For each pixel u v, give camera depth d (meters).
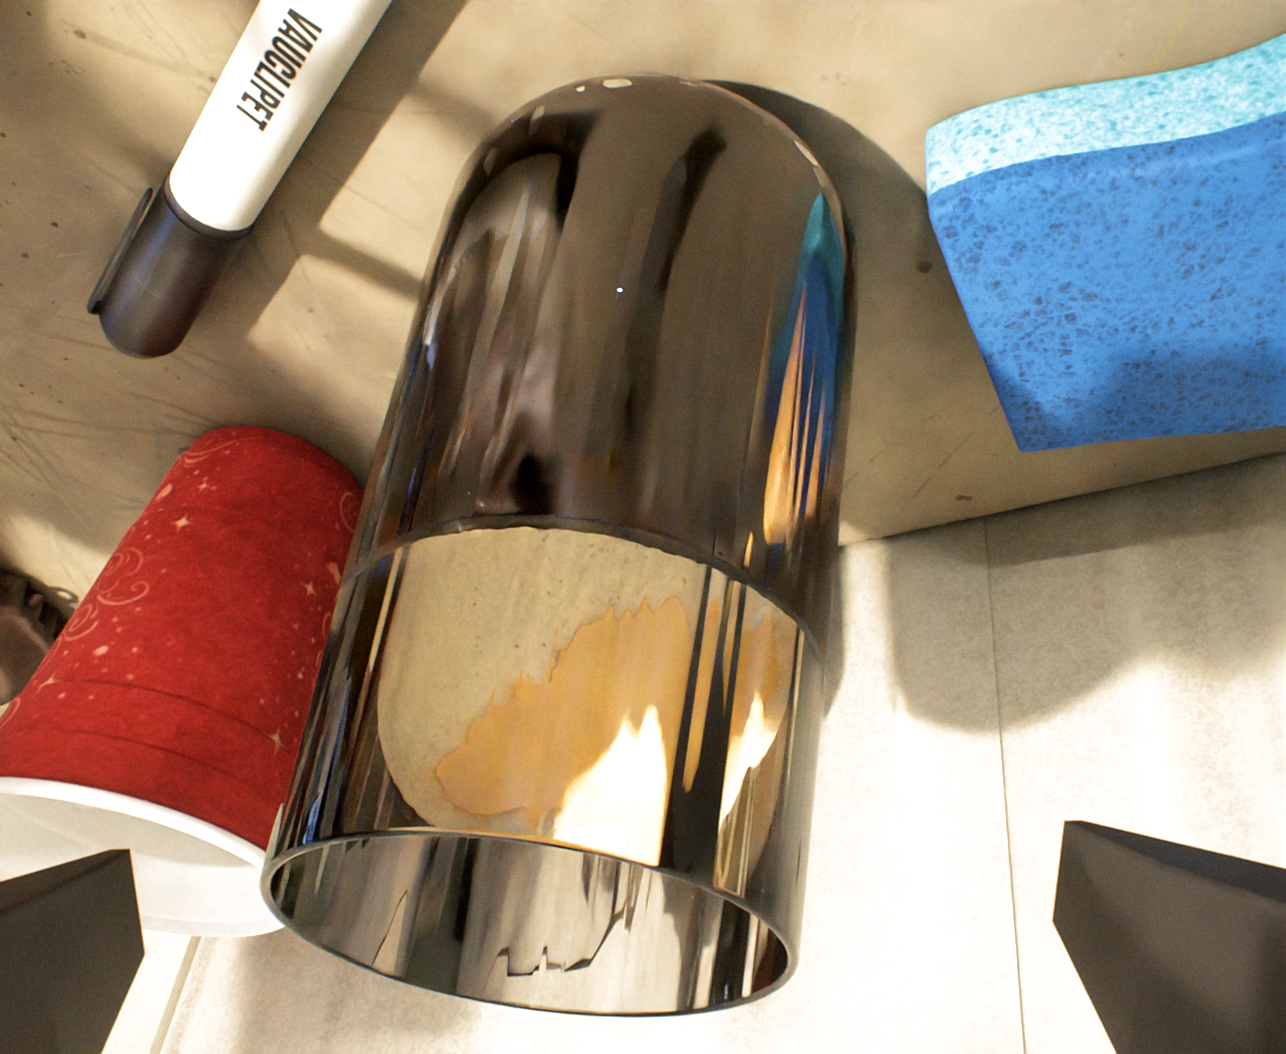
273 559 0.267
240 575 0.260
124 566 0.260
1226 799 0.226
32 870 0.266
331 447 0.295
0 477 0.321
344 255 0.243
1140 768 0.238
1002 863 0.239
